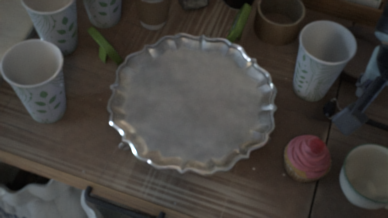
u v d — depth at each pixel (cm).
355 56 81.4
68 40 76.4
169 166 66.4
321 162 65.8
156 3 76.4
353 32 82.6
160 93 74.1
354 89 78.4
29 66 69.5
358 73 79.5
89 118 73.1
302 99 76.8
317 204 67.5
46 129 71.7
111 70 78.0
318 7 86.2
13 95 74.6
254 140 70.3
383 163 67.4
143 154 67.9
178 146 69.4
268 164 70.4
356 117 48.9
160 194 67.1
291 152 66.5
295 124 74.3
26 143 70.3
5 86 75.4
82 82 76.5
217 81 75.9
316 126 74.3
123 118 71.3
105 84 76.5
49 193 110.6
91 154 69.9
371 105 76.9
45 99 66.3
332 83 73.5
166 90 74.5
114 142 71.1
